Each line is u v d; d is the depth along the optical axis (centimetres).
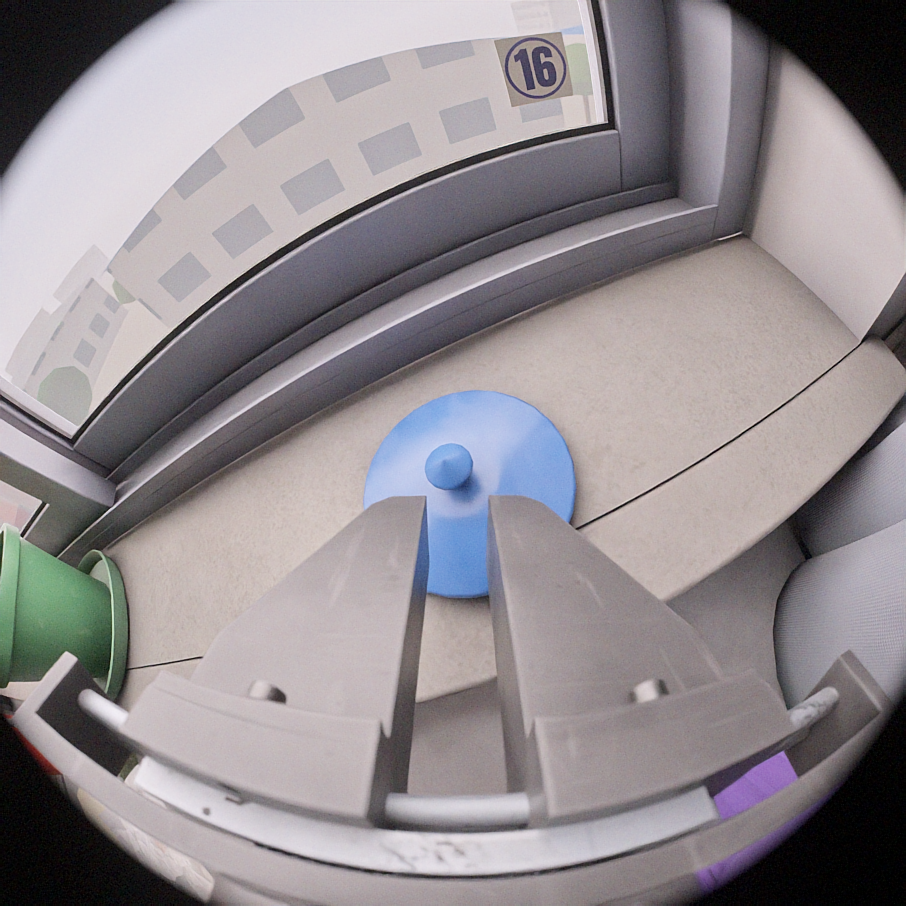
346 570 7.0
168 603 17.4
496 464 13.6
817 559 14.6
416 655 6.9
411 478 14.4
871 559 8.5
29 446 13.8
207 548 18.3
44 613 11.5
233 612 15.8
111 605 18.2
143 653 16.3
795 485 10.6
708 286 16.1
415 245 18.1
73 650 12.9
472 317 18.1
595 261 17.1
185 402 20.5
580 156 15.4
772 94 7.7
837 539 13.7
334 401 19.8
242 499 19.0
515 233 18.5
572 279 17.8
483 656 12.0
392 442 16.1
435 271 19.2
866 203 6.7
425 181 15.4
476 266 19.1
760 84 7.5
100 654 15.2
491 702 20.5
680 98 11.6
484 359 18.2
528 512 9.2
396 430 16.4
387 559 7.4
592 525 13.1
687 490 12.4
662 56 9.6
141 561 19.9
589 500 13.5
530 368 17.1
